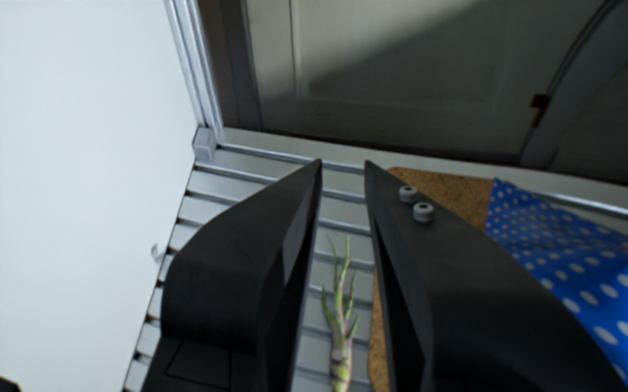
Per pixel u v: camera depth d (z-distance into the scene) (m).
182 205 0.553
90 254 0.367
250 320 0.068
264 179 0.553
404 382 0.085
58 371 0.328
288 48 1.379
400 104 1.375
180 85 0.530
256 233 0.086
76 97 0.336
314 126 1.574
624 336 0.324
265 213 0.096
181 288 0.073
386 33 1.226
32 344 0.298
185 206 0.551
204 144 0.571
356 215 0.490
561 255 0.352
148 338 0.459
